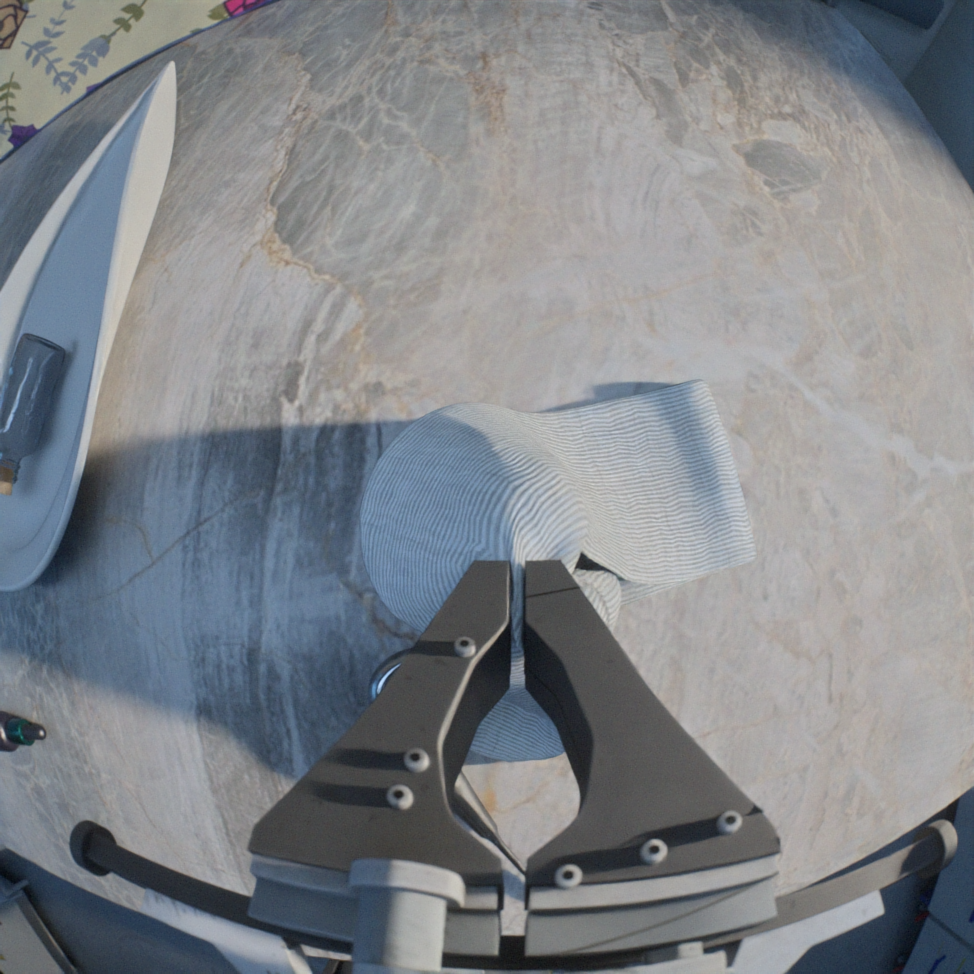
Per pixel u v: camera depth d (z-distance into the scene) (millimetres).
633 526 217
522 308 252
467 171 265
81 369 253
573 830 69
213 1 280
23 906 747
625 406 237
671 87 270
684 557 218
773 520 232
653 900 57
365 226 263
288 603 238
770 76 272
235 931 53
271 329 258
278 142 277
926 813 198
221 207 272
